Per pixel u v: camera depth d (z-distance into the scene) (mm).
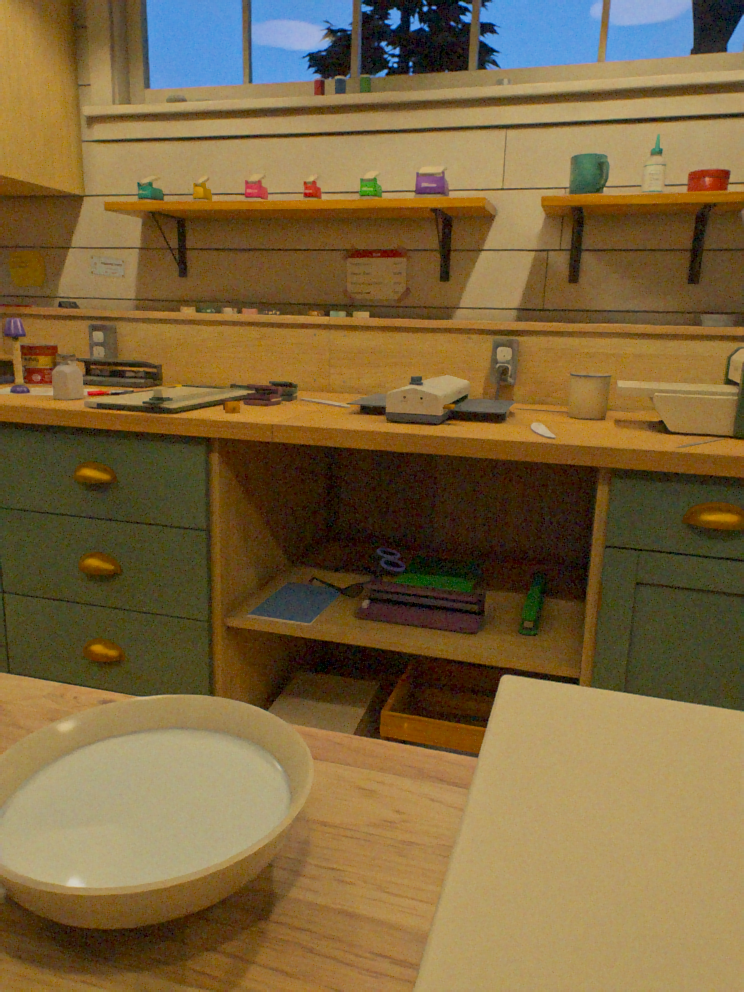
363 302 2038
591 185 1715
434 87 1933
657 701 297
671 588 1311
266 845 272
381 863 315
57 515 1631
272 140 2019
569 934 184
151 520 1568
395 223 1973
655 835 220
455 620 1565
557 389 1847
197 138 2089
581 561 2005
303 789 301
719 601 1293
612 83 1742
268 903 293
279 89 2042
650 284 1835
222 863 260
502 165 1874
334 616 1621
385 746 400
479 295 1951
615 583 1329
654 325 1850
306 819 341
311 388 2022
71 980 258
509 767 250
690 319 1826
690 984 172
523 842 215
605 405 1587
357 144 1960
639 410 1783
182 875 253
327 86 2006
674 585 1302
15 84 1923
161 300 2219
